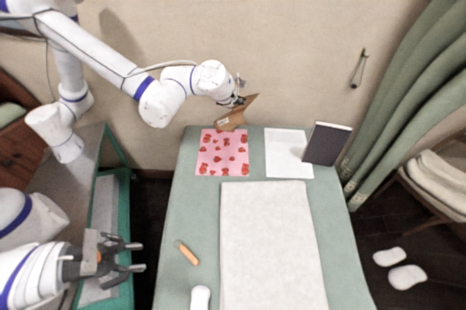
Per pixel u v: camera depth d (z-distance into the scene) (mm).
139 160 1553
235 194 790
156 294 557
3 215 414
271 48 890
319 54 891
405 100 731
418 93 682
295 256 624
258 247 652
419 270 1136
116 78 521
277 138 1014
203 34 846
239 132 1041
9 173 944
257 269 600
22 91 1000
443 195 989
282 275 582
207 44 884
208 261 638
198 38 861
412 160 1121
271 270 596
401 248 1232
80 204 788
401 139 781
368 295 533
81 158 970
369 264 1176
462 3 576
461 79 560
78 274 327
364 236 1319
